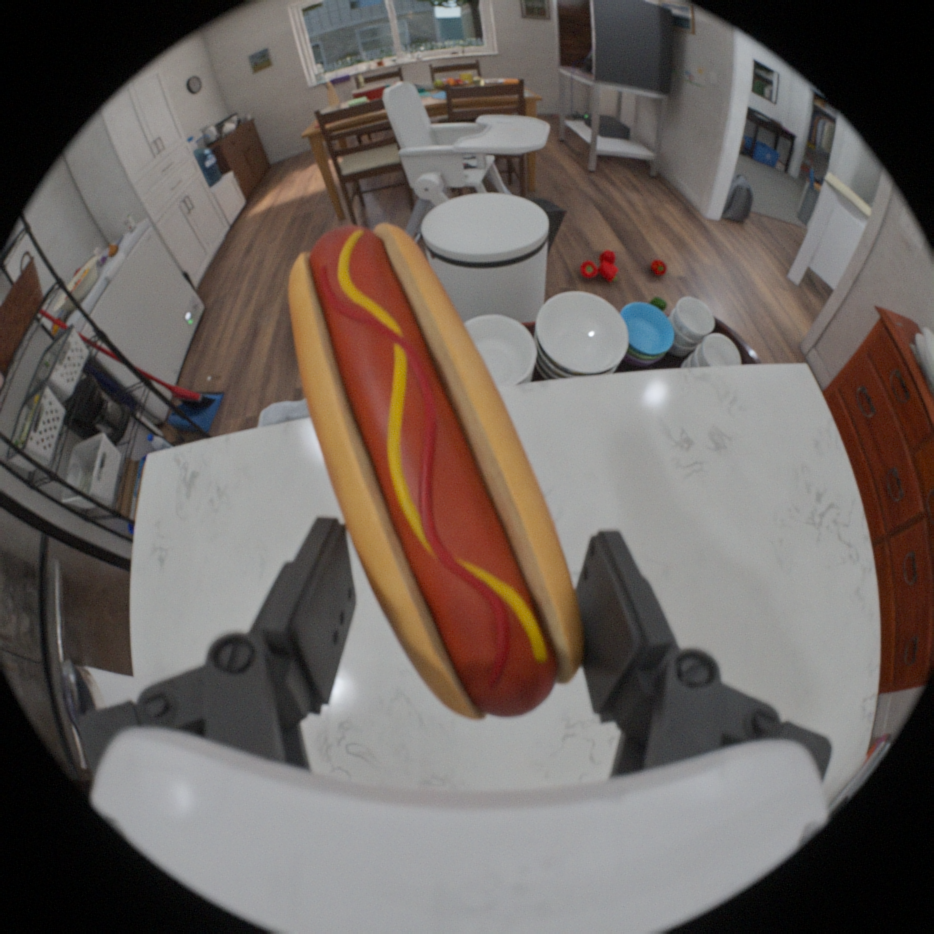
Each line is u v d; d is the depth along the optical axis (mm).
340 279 94
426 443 87
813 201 1836
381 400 90
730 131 1305
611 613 77
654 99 1827
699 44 865
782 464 357
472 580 82
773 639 281
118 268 1117
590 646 87
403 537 88
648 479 369
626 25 986
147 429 1341
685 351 751
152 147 1138
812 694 239
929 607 379
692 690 53
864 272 836
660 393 408
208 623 341
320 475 402
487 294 1003
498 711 80
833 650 254
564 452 389
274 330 1814
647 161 2434
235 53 1529
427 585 86
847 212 971
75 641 673
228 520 390
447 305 98
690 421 390
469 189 2246
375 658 322
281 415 889
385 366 91
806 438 366
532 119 1202
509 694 79
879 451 747
